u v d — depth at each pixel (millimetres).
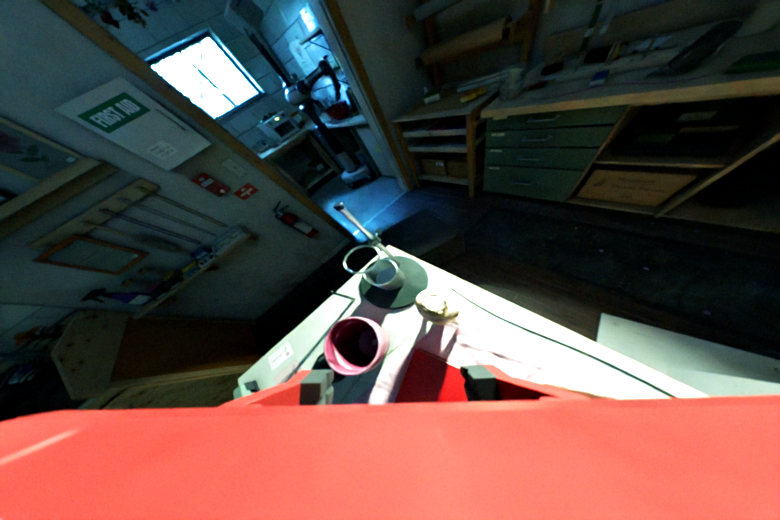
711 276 904
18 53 607
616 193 1138
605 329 921
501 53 1235
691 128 894
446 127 1401
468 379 79
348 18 1053
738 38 672
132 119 741
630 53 861
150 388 900
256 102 2544
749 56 569
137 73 745
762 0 609
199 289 1355
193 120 908
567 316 1012
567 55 1075
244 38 2190
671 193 990
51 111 689
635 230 1142
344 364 412
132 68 733
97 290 960
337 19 1018
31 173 708
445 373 378
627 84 738
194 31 1966
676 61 646
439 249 1215
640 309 928
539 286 1146
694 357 777
